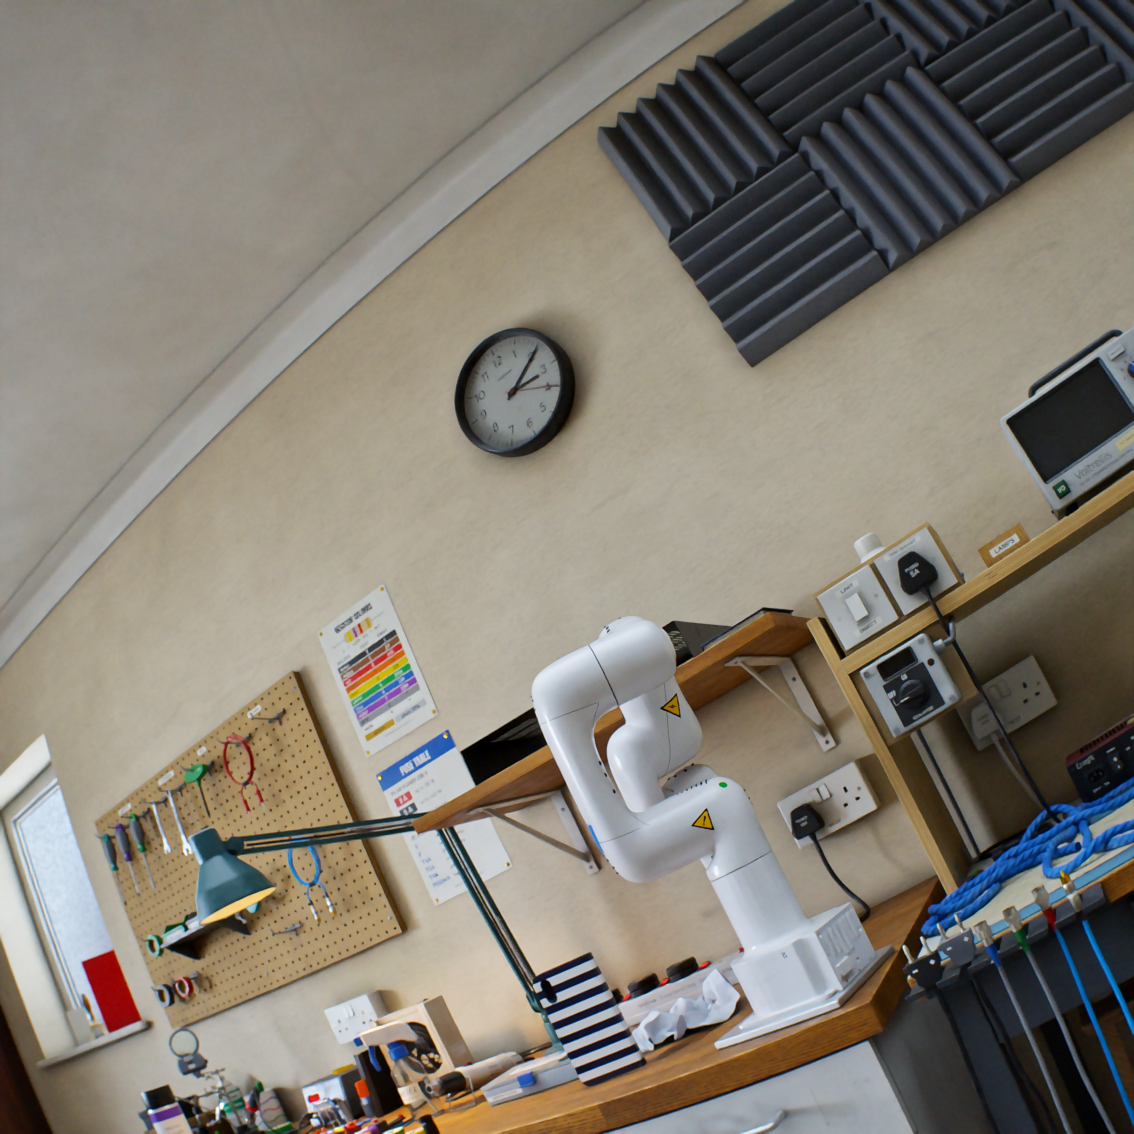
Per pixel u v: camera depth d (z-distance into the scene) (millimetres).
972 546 1459
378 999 1911
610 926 1696
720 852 1054
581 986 1152
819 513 1585
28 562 2470
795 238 1623
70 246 1621
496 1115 1175
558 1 1639
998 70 1449
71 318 1790
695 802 1072
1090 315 1382
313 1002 2012
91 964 2476
